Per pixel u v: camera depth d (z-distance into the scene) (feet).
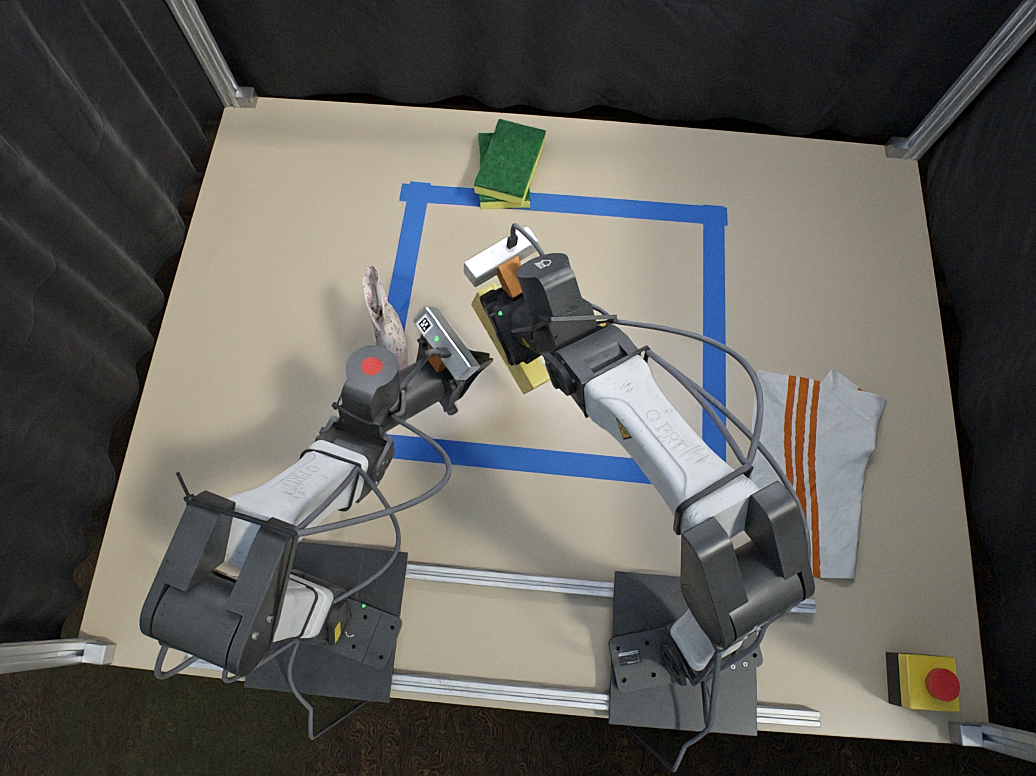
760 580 1.699
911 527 3.122
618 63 3.598
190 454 3.227
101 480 3.071
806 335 3.445
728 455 3.235
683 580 1.788
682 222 3.664
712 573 1.598
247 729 4.966
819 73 3.421
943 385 3.357
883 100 3.576
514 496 3.167
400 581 2.955
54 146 2.651
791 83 3.556
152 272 3.517
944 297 5.904
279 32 3.489
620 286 3.533
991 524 3.019
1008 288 3.108
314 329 3.446
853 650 2.942
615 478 3.196
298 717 4.997
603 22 3.335
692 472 1.731
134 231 3.270
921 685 2.731
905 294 3.526
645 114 3.890
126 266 3.142
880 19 3.096
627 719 2.773
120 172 3.012
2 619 2.571
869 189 3.744
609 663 2.926
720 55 3.419
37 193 2.523
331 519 3.128
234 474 3.196
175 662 2.917
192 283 3.532
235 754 4.908
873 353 3.414
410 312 3.479
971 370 3.277
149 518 3.124
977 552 5.409
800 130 3.818
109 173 2.947
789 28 3.254
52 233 2.665
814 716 2.793
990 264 3.210
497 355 3.402
